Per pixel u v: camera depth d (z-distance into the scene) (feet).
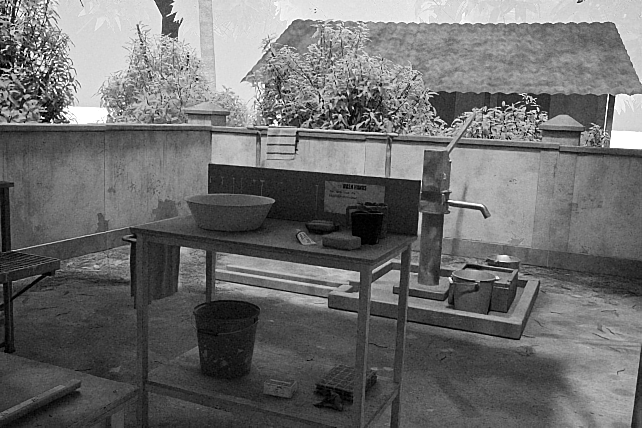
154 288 8.235
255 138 21.622
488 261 15.055
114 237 18.308
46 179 15.881
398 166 19.744
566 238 18.017
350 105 25.452
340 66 26.808
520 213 18.456
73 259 16.755
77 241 17.003
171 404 8.743
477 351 11.316
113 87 27.066
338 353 10.922
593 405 9.307
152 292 8.184
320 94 25.155
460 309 12.912
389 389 7.636
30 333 11.216
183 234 7.042
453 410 8.941
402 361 7.819
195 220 7.966
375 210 7.163
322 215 8.080
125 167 18.486
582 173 17.654
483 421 8.650
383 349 11.207
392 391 7.586
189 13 57.972
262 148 21.563
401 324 7.742
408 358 10.832
